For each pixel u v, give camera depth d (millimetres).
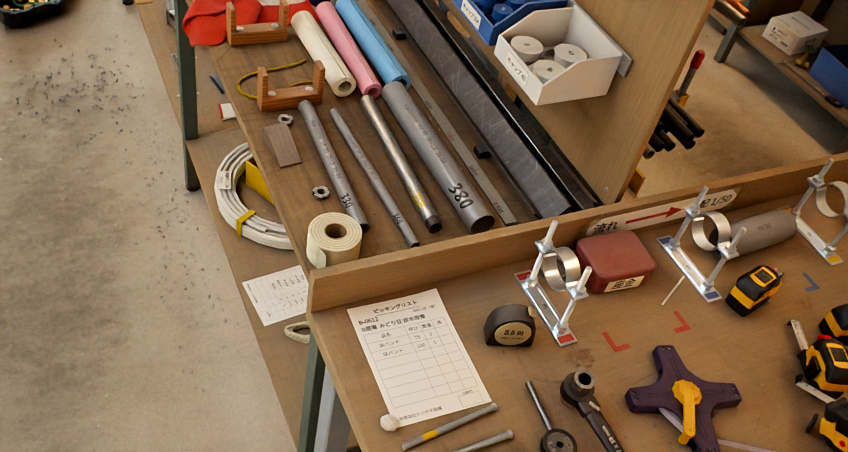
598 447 1112
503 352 1201
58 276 2194
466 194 1350
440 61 1681
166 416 1957
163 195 2472
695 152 3101
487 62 2489
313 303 1177
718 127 3250
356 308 1211
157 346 2091
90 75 2818
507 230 1272
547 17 1375
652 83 1260
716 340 1289
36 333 2058
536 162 1459
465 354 1185
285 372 1854
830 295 1409
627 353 1239
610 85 1354
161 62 2594
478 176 1457
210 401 2005
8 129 2562
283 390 1820
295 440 1738
